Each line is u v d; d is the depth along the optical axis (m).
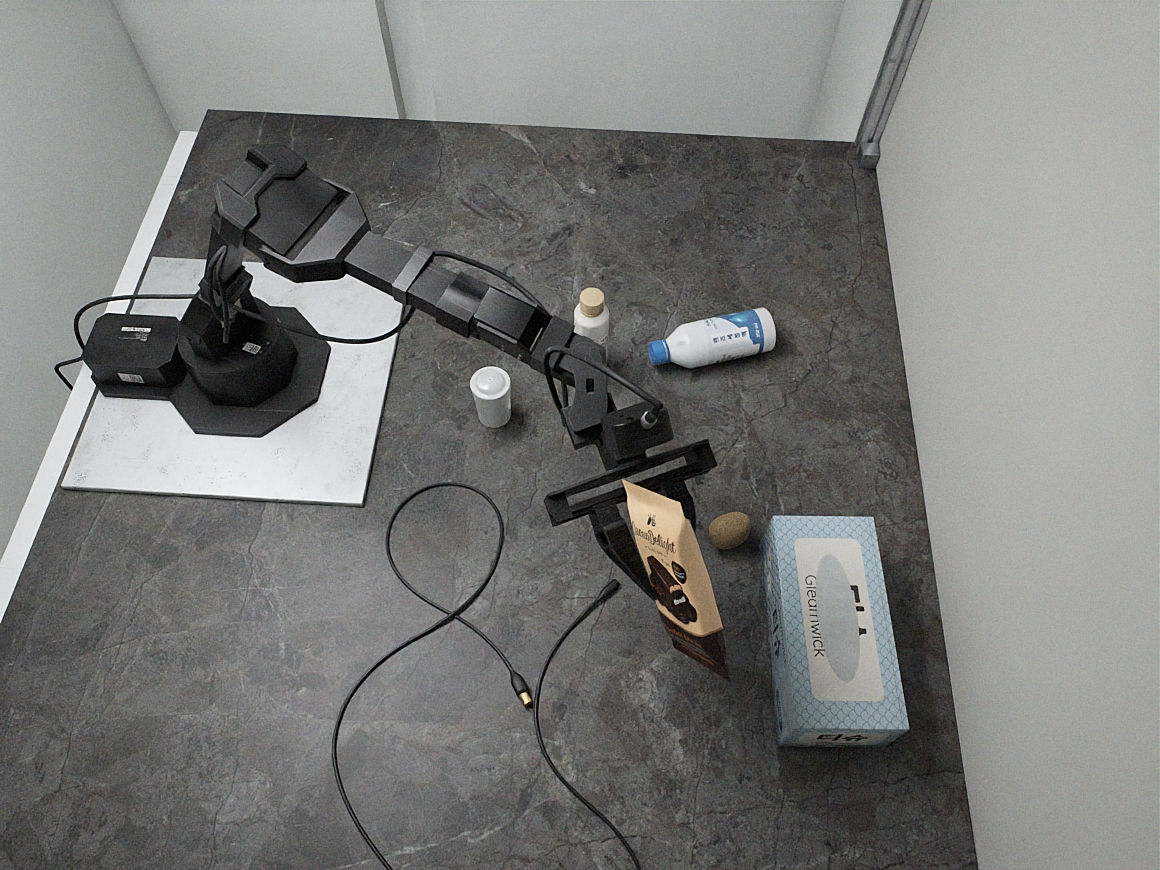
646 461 0.752
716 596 1.040
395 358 1.205
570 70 2.130
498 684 0.986
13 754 0.943
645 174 1.385
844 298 1.266
